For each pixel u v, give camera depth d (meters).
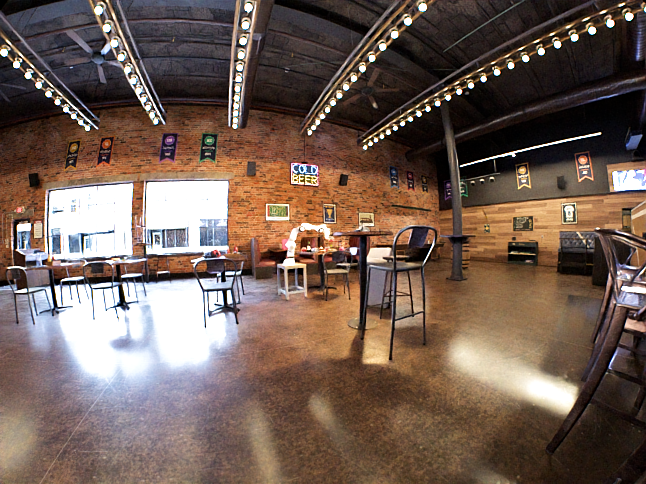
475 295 2.988
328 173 7.209
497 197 7.088
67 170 3.418
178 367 1.280
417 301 2.980
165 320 2.169
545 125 4.639
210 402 0.982
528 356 1.141
